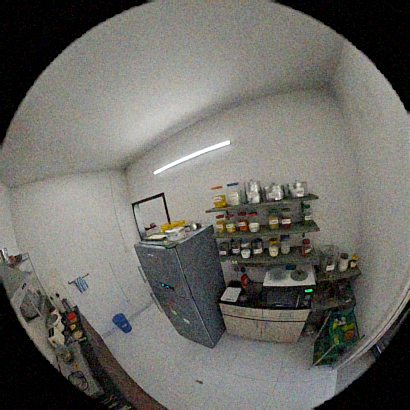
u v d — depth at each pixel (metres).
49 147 0.487
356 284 0.639
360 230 0.715
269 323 0.999
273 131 0.984
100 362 0.323
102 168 1.681
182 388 0.536
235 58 0.441
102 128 0.799
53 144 0.504
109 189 1.890
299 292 0.803
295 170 0.985
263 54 0.376
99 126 0.747
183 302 1.033
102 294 1.453
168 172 1.652
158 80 0.548
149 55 0.308
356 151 0.592
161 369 0.799
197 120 1.279
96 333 0.967
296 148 0.929
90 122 0.627
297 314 0.837
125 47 0.181
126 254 2.060
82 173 1.419
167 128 1.297
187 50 0.344
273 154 1.045
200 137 1.334
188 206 1.611
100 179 1.730
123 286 1.850
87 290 1.244
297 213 1.056
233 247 1.264
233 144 1.193
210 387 0.563
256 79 0.656
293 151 0.950
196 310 1.038
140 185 2.010
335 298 0.724
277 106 0.885
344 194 0.786
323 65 0.285
